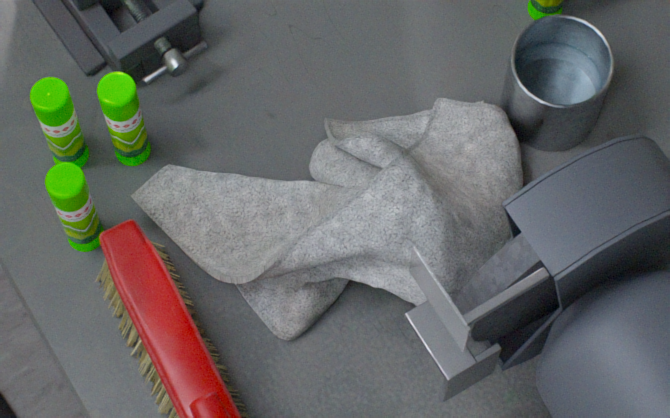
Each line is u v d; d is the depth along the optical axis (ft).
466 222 3.540
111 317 3.731
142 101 3.936
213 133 3.905
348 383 3.677
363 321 3.732
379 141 3.709
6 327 6.633
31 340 6.613
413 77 3.965
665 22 4.026
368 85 3.956
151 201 3.817
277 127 3.912
